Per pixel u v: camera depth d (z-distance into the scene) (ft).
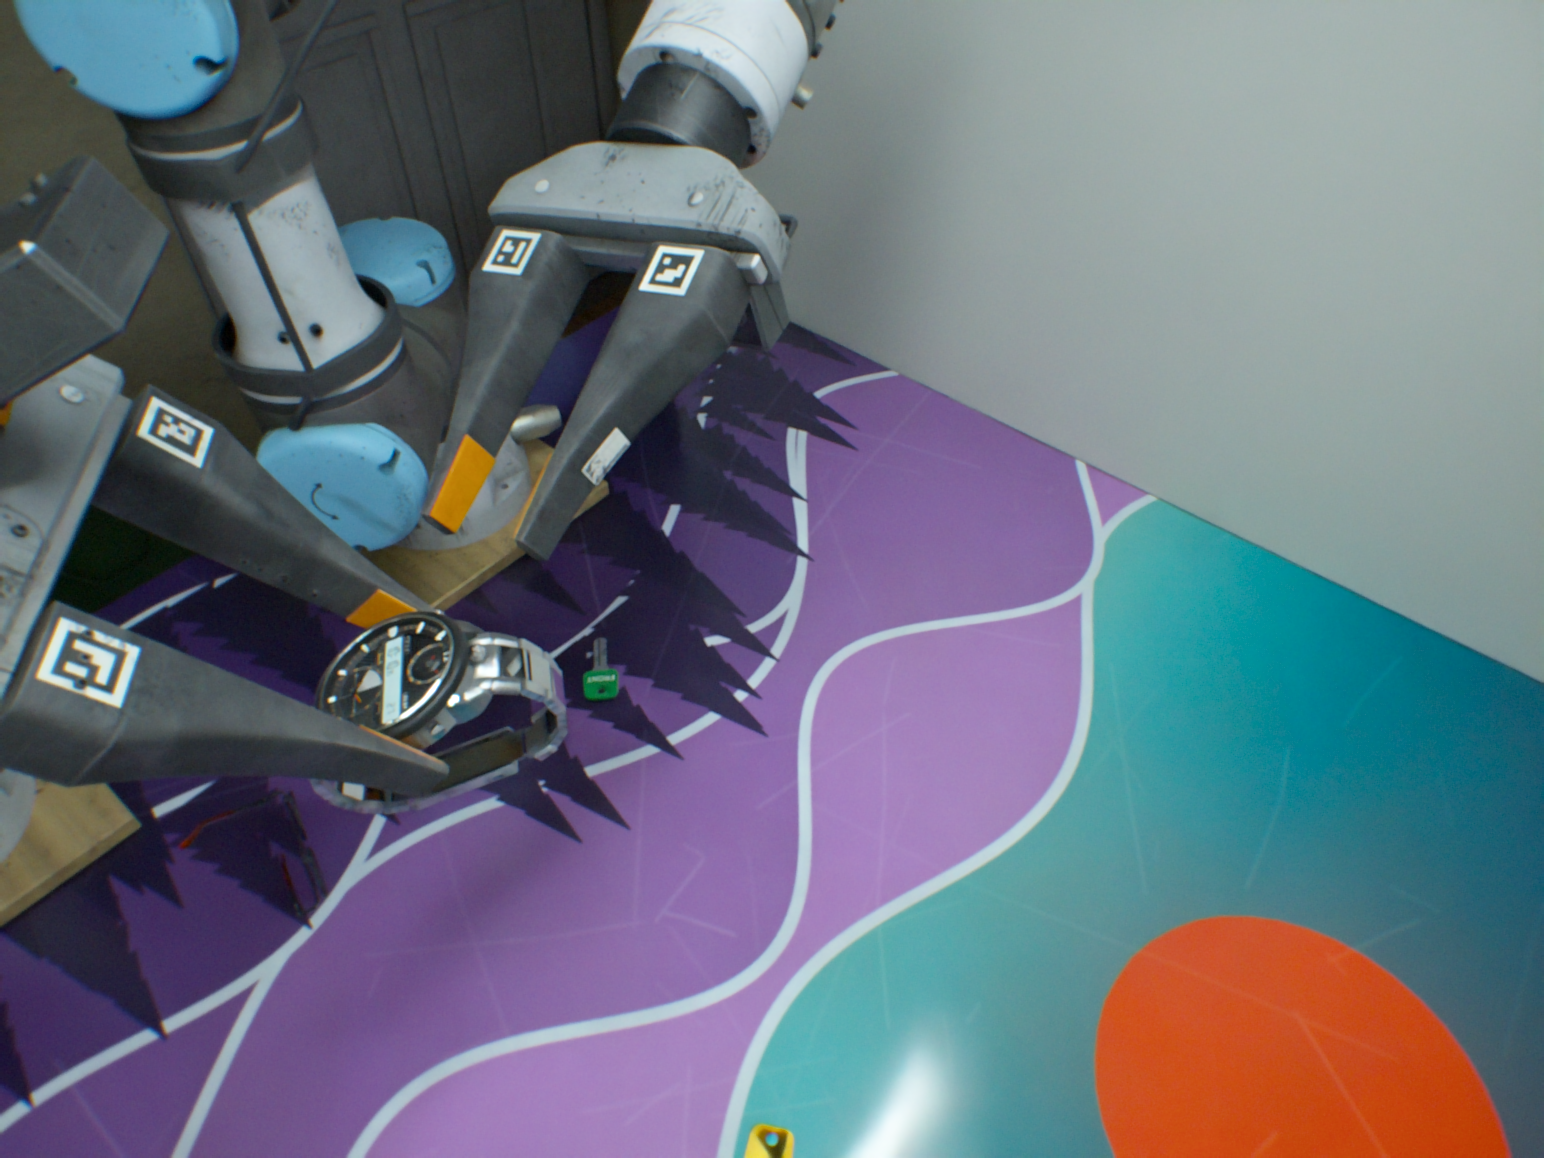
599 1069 1.749
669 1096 1.722
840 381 3.044
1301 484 2.426
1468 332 2.013
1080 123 2.281
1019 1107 1.715
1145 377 2.536
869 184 2.750
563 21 6.801
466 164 6.749
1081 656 2.358
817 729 2.217
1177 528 2.641
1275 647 2.381
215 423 1.052
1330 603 2.473
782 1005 1.824
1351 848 2.039
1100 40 2.153
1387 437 2.232
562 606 2.445
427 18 6.084
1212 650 2.373
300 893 1.957
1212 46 2.022
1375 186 1.975
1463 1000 1.841
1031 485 2.746
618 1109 1.708
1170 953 1.893
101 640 0.822
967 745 2.193
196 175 1.489
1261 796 2.116
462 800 2.094
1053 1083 1.741
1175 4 2.022
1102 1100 1.724
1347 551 2.447
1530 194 1.824
